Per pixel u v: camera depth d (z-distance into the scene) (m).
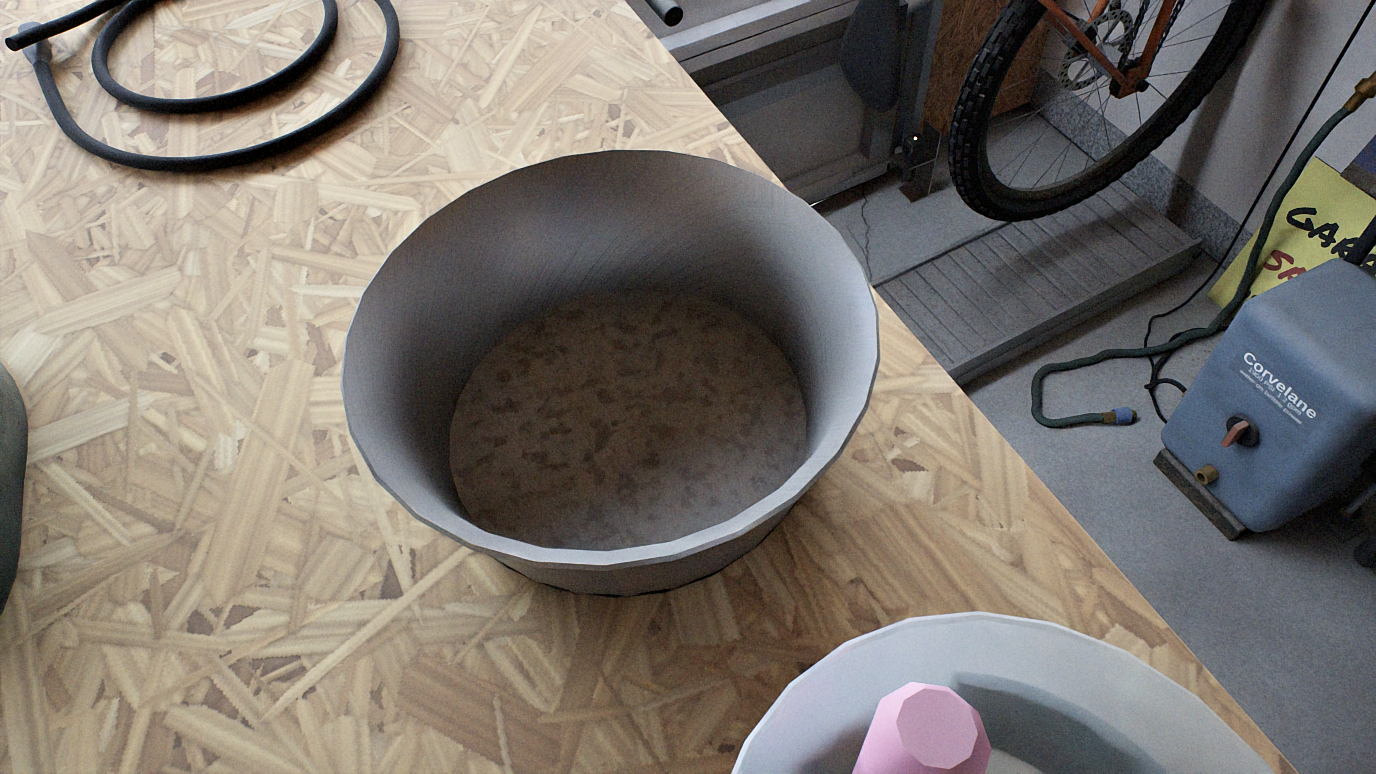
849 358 0.285
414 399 0.307
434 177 0.414
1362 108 1.750
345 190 0.411
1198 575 1.739
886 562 0.299
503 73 0.456
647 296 0.361
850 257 0.297
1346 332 1.473
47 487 0.328
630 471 0.317
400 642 0.290
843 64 1.503
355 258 0.387
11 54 0.478
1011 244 2.130
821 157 2.281
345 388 0.275
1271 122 1.920
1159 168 2.224
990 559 0.298
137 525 0.318
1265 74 1.891
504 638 0.290
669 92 0.443
